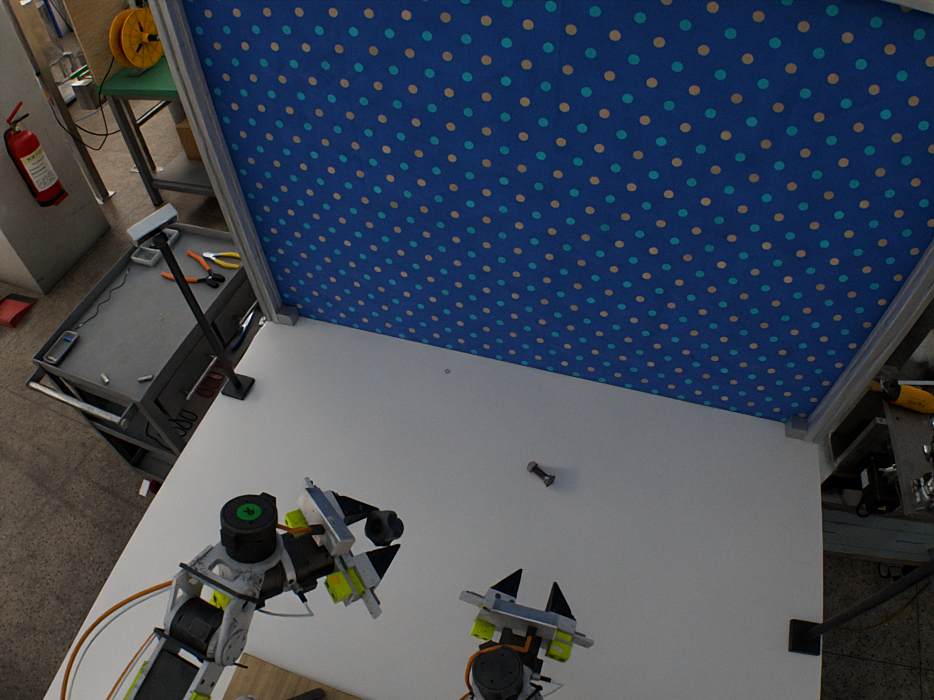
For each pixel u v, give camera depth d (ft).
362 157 3.271
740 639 3.005
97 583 5.825
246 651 3.032
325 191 3.558
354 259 3.972
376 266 3.961
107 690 2.830
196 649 1.704
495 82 2.686
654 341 3.720
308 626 3.136
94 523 6.304
